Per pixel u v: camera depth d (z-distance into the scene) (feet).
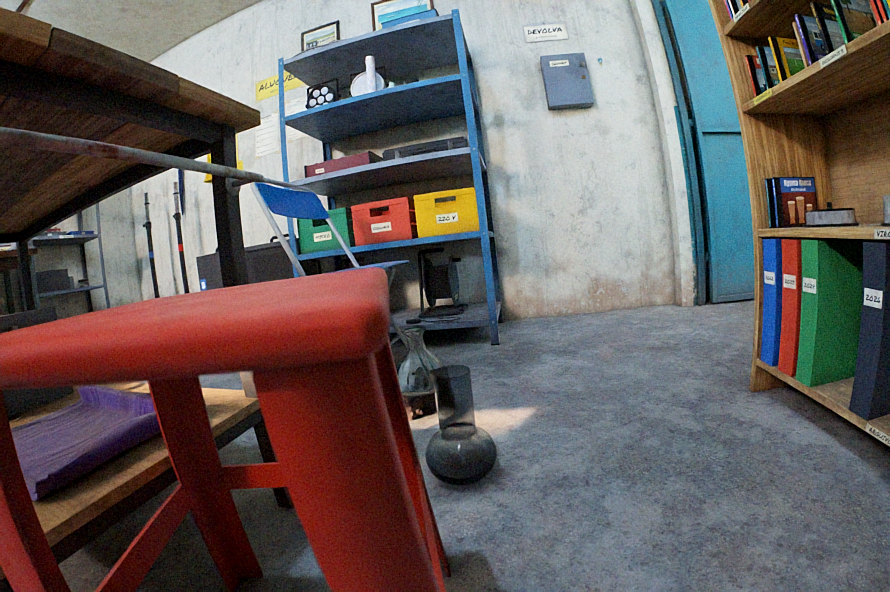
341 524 0.442
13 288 5.045
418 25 5.062
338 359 0.418
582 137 6.419
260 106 7.489
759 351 2.555
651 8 5.468
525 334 5.881
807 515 1.194
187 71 7.768
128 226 8.524
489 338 5.917
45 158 1.349
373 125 6.664
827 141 2.159
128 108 1.162
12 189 1.498
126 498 1.012
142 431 1.306
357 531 0.446
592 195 6.534
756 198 2.414
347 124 6.379
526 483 2.146
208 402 1.894
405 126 6.981
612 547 1.473
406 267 7.347
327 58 5.647
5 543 0.323
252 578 1.417
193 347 0.372
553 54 6.277
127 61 1.003
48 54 0.687
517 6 6.241
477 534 1.744
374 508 0.449
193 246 8.308
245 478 1.338
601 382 3.548
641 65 5.986
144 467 1.140
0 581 0.418
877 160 1.641
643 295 6.590
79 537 0.763
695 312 5.632
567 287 6.840
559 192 6.639
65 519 0.730
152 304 0.760
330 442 0.439
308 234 5.925
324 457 0.438
